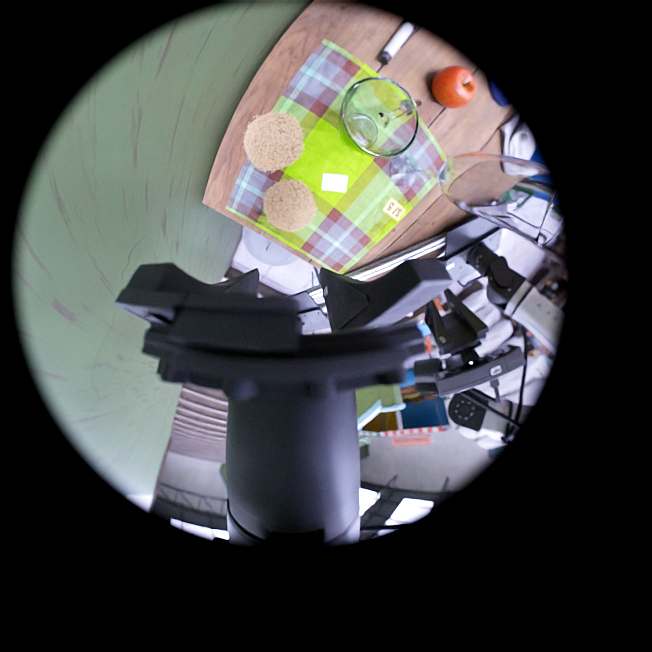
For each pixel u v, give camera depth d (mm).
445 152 124
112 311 122
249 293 118
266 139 153
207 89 81
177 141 108
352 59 72
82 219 51
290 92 119
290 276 1335
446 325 165
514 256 676
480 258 164
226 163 196
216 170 204
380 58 59
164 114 68
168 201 162
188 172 165
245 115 145
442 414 2258
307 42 62
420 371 184
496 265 124
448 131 100
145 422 292
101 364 100
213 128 143
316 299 1509
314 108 133
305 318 396
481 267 163
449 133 101
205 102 95
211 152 182
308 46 67
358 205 221
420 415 2873
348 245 274
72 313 57
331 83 104
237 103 138
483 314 809
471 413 67
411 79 69
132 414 192
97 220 67
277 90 118
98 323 96
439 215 196
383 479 2810
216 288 66
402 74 69
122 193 83
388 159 162
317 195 221
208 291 59
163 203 154
